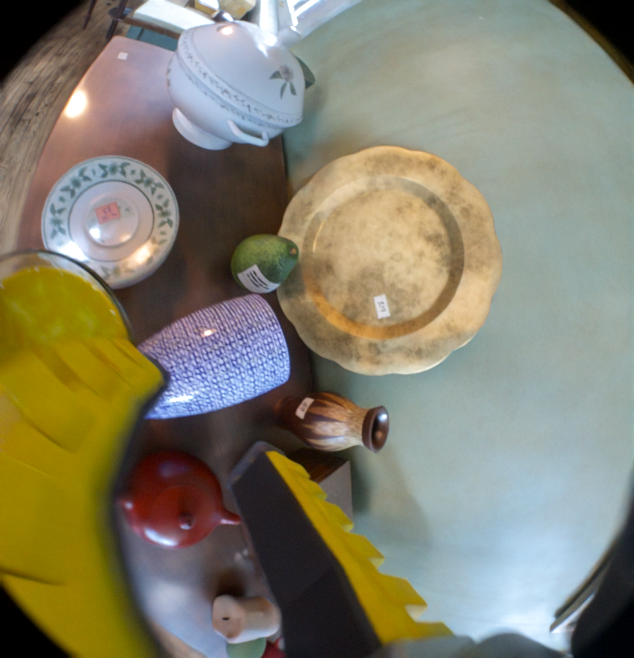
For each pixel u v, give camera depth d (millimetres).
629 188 73
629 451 96
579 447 150
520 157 161
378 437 244
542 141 135
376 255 277
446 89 184
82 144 103
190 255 226
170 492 134
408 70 204
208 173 240
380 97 246
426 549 289
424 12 131
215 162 247
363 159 255
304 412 256
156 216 175
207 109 147
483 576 213
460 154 206
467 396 249
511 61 106
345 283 299
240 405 266
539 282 181
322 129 322
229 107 149
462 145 201
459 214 220
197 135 208
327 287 310
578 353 157
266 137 204
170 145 191
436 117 208
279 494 52
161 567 135
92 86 80
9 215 238
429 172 224
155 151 177
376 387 329
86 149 109
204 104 141
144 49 107
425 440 288
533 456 192
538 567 151
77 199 108
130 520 107
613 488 102
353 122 284
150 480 129
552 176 142
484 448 235
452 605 242
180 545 125
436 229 242
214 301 250
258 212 309
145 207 166
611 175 87
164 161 189
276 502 50
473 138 189
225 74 118
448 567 260
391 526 334
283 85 156
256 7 370
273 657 141
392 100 237
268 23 354
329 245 302
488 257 211
